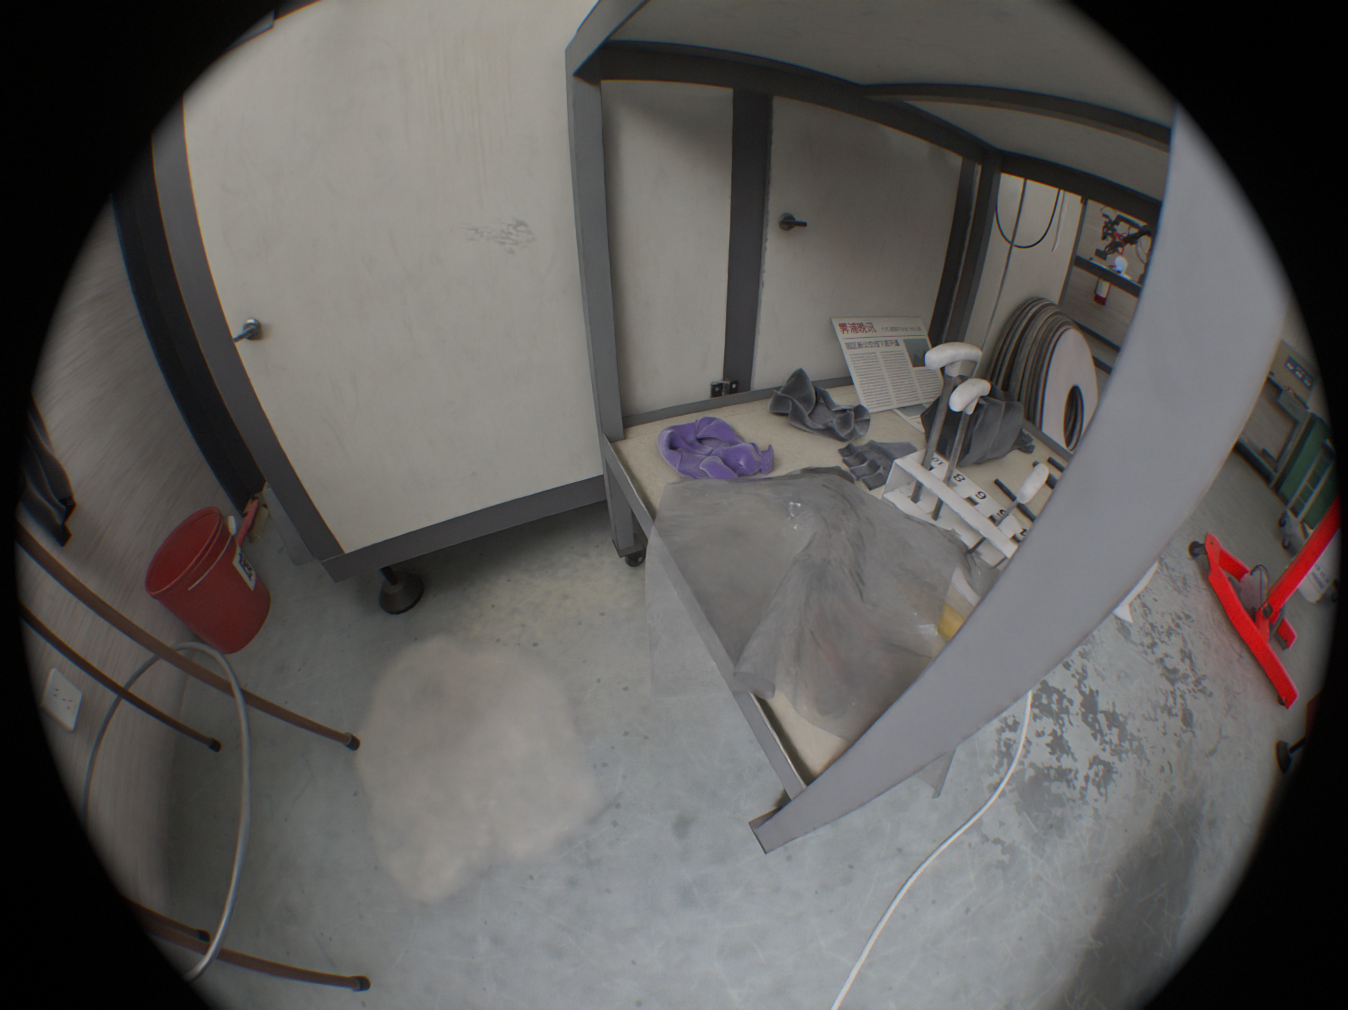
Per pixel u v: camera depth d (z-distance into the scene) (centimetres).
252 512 95.3
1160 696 56.5
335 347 42.8
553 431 66.5
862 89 37.0
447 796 55.2
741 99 40.5
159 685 49.2
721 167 47.1
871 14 16.0
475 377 55.3
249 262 29.2
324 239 33.3
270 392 41.0
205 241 23.4
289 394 42.9
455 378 54.0
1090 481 7.4
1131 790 44.8
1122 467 6.5
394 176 32.6
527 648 75.4
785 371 76.5
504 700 67.9
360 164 29.4
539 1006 33.7
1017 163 47.8
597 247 45.5
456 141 33.1
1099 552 7.5
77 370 26.3
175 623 61.0
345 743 56.1
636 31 24.9
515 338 54.1
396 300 43.2
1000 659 11.3
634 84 35.2
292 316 37.0
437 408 55.6
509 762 60.3
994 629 11.4
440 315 47.3
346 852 45.2
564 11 24.8
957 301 76.0
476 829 52.0
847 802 23.4
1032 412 88.5
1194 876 24.8
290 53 13.6
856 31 20.1
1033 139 33.1
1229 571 75.8
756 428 68.7
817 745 33.9
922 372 77.6
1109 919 29.2
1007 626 10.9
